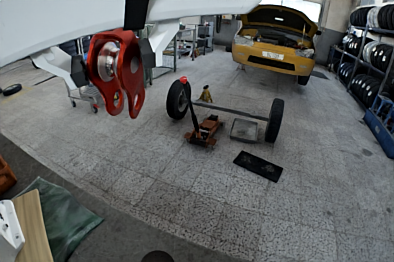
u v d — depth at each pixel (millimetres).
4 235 235
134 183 1509
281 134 2253
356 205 1380
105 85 145
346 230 1188
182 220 1272
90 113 2411
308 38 3279
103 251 311
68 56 111
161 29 109
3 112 2364
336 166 1808
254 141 2050
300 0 5710
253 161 1780
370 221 1229
